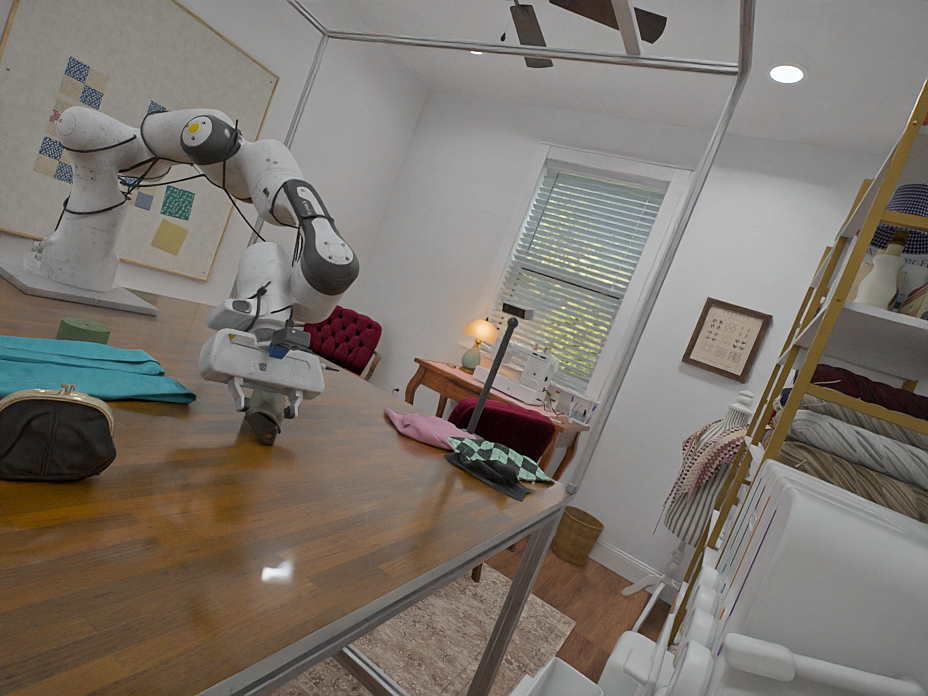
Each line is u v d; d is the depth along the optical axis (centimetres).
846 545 21.9
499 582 245.4
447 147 412.0
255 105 307.9
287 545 52.7
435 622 196.3
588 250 349.9
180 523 49.6
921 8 183.7
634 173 337.7
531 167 372.7
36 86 224.2
